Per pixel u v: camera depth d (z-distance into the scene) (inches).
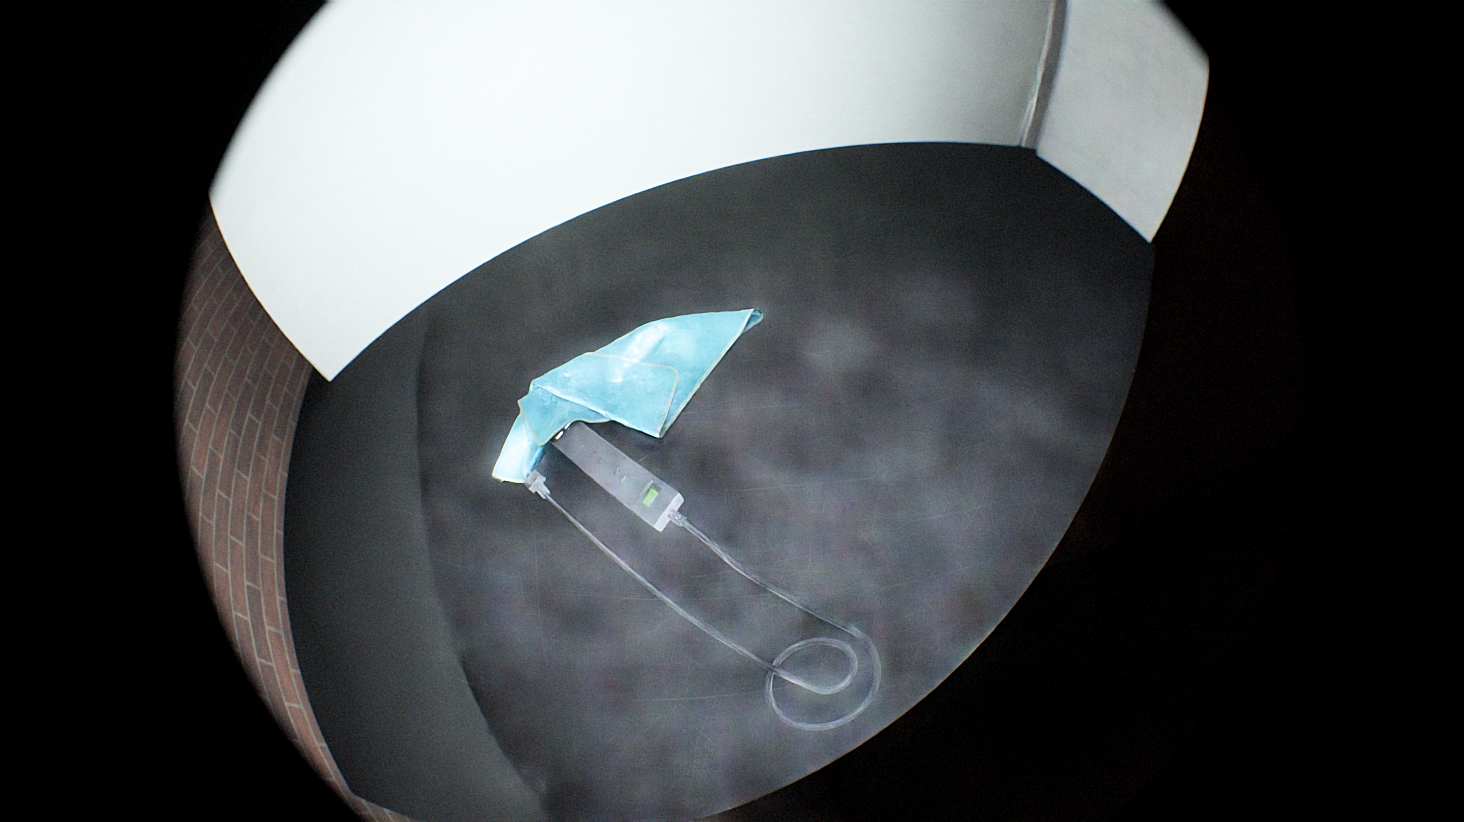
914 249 25.83
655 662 11.49
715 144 32.67
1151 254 34.91
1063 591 215.39
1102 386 17.97
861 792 140.12
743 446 16.89
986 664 217.77
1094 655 108.25
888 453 16.39
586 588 13.16
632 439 17.22
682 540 14.48
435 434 17.44
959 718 168.33
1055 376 18.59
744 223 27.82
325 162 8.81
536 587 12.99
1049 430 16.43
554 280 24.91
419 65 9.97
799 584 13.31
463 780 5.62
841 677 10.95
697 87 26.30
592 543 14.32
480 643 11.01
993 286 23.55
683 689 10.86
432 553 13.25
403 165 15.67
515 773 7.08
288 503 12.48
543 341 21.24
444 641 10.62
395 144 13.72
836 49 27.60
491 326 22.54
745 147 34.66
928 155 41.13
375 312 22.17
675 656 11.67
